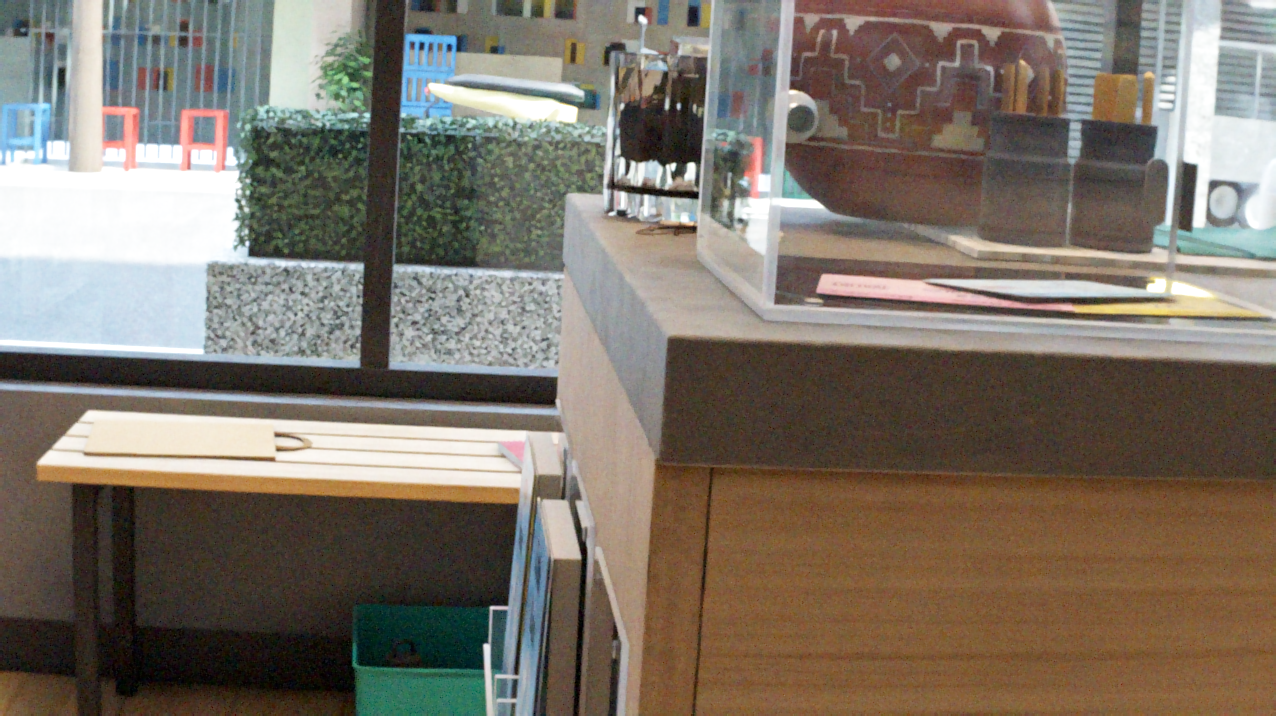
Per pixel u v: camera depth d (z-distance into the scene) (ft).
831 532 1.809
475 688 7.634
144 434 7.801
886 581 1.824
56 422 8.379
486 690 3.095
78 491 7.282
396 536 8.645
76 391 8.387
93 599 7.365
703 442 1.738
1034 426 1.771
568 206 3.282
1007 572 1.836
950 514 1.819
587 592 2.427
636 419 1.964
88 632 7.385
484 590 8.735
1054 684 1.864
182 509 8.514
